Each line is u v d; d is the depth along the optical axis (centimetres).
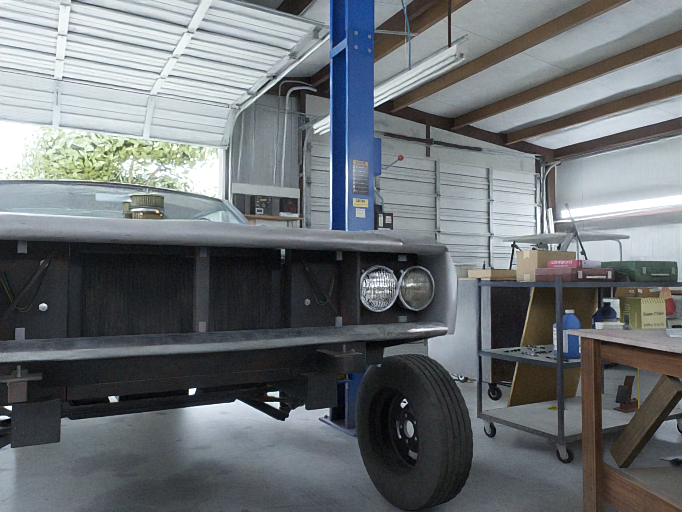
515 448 327.1
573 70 736.7
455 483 222.0
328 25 580.5
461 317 484.1
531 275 360.9
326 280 191.2
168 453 316.4
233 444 334.0
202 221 148.5
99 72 587.9
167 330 171.6
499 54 685.9
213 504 244.4
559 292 299.9
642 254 936.2
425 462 219.4
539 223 1026.4
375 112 862.6
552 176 1072.5
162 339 141.0
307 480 274.0
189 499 249.9
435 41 678.6
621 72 723.2
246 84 619.3
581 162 1045.9
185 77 602.8
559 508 240.7
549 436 303.6
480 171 963.8
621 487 208.4
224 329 180.4
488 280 456.3
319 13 602.7
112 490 260.5
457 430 219.4
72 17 467.7
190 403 213.5
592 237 690.1
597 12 558.1
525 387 408.2
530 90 805.0
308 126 771.8
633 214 930.6
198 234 143.7
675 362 181.7
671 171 896.0
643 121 893.0
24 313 146.0
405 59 732.7
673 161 893.5
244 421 388.7
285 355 176.7
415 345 849.8
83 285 160.3
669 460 303.1
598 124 920.8
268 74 585.2
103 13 454.1
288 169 805.9
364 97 376.7
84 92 621.3
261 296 187.3
